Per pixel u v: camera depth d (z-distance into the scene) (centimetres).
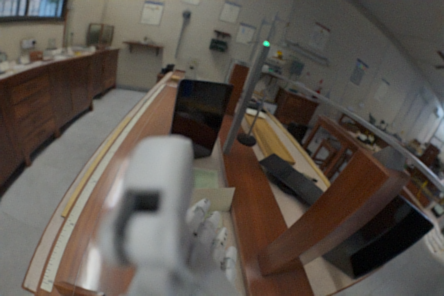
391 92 370.3
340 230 16.7
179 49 283.2
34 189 87.2
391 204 22.2
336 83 348.1
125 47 265.1
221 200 39.6
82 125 174.0
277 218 40.1
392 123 439.5
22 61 82.6
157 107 61.8
